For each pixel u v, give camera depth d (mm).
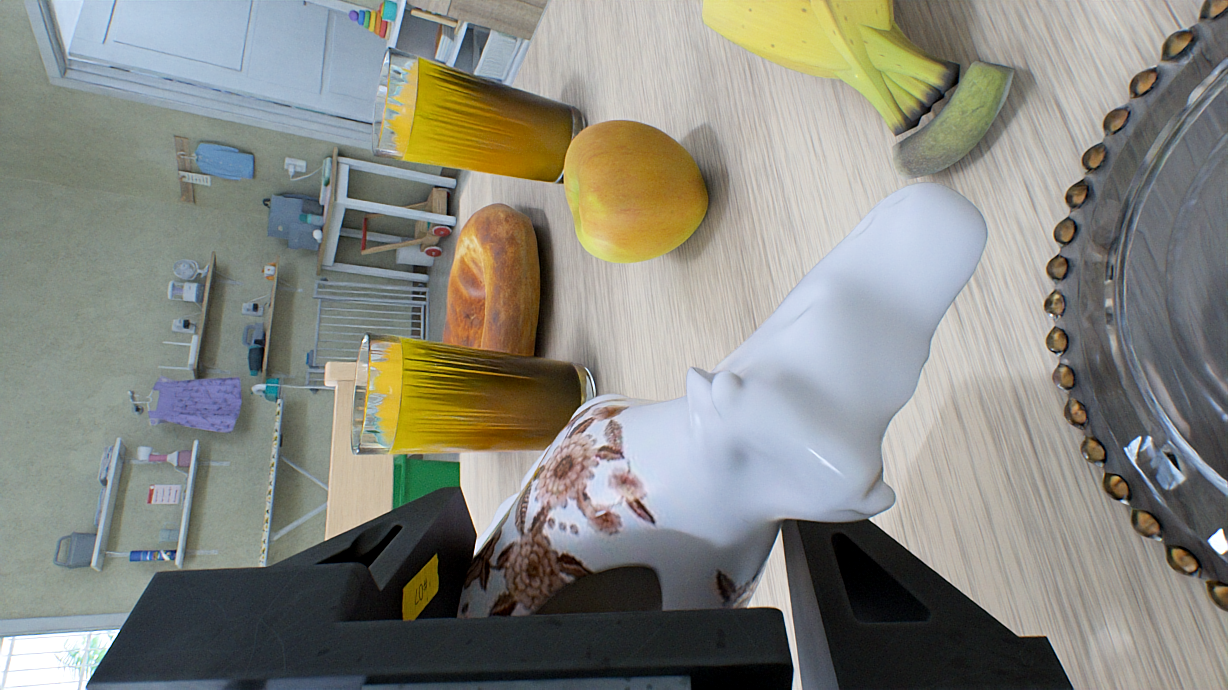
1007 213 201
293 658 86
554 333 524
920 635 106
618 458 122
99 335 4049
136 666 87
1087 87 184
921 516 217
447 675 83
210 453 4053
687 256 360
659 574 118
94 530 3676
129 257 4289
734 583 119
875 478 92
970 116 199
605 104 479
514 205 653
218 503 3969
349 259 4909
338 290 4739
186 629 91
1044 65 195
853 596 128
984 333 204
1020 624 186
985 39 213
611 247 328
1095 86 182
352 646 86
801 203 283
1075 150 185
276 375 4382
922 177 230
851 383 93
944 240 98
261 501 4067
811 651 120
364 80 4267
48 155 4038
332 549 116
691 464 108
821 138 276
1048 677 99
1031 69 199
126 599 3618
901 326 97
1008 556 191
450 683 84
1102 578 169
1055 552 179
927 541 214
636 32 445
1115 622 165
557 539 124
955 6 225
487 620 87
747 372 95
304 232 4440
